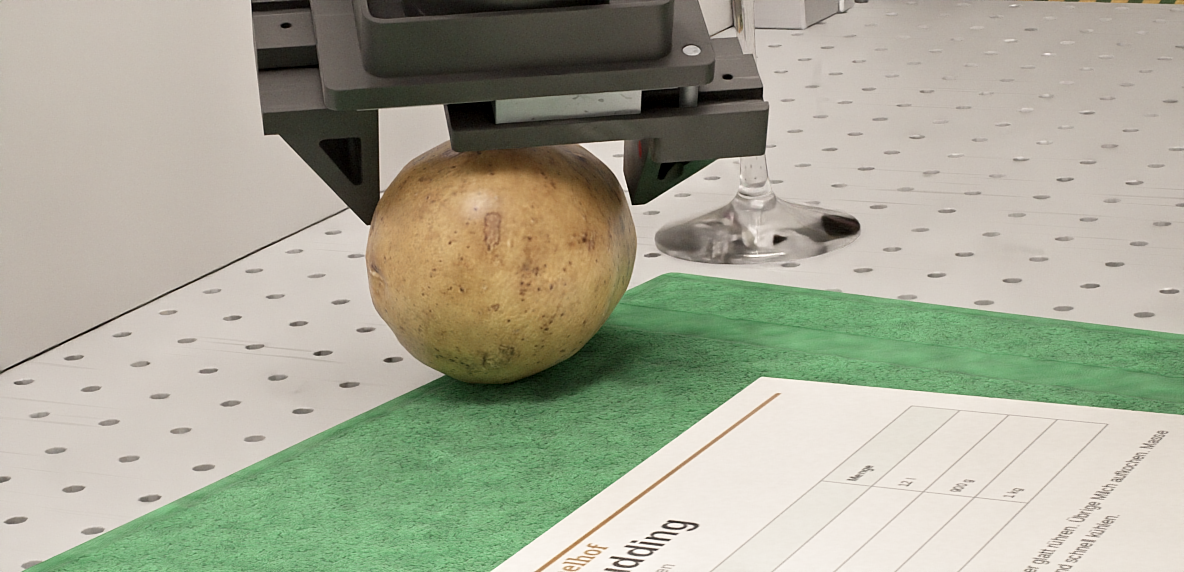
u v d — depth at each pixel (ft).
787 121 3.807
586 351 2.856
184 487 2.598
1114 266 3.078
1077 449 2.474
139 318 3.131
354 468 2.573
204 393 2.859
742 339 2.858
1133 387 2.635
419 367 2.891
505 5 2.554
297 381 2.875
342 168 2.734
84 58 3.055
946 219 3.285
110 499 2.581
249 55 3.320
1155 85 3.856
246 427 2.749
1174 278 3.001
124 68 3.117
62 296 3.051
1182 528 2.283
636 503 2.423
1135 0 6.363
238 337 3.036
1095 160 3.495
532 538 2.377
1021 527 2.310
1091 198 3.328
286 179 3.403
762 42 4.311
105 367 2.967
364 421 2.697
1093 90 3.854
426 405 2.729
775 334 2.866
